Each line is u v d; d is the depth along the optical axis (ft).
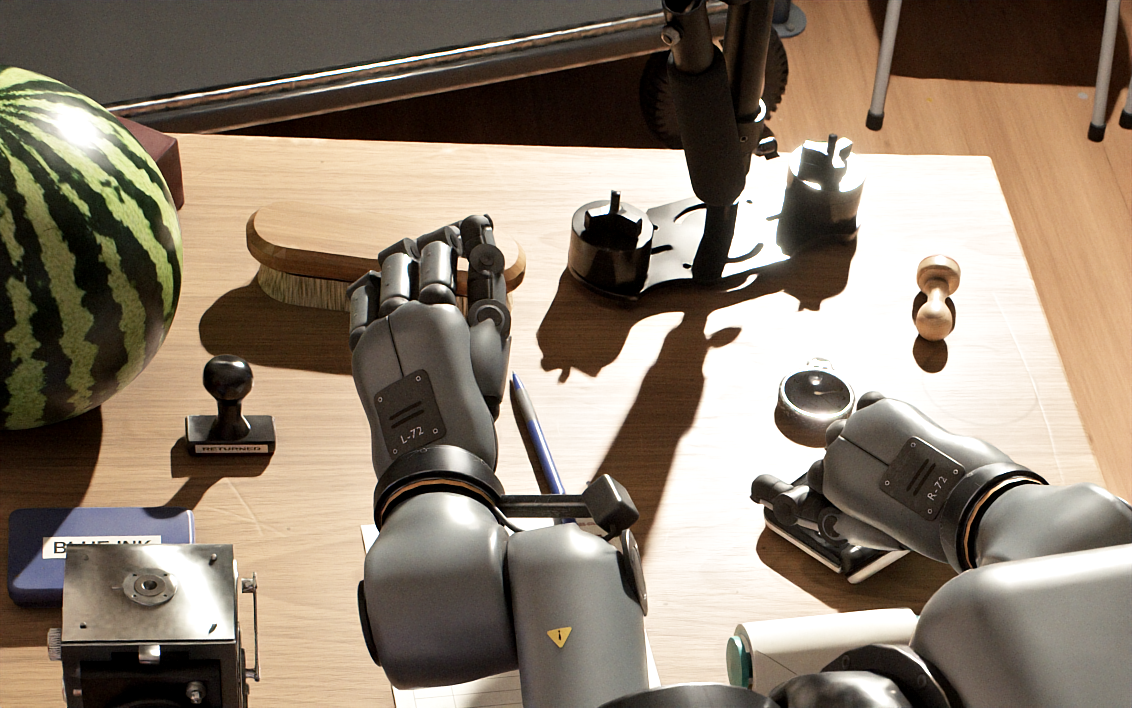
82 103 4.523
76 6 8.863
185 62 8.774
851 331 5.370
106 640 3.848
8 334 4.379
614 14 9.432
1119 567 2.579
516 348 5.147
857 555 4.835
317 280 5.074
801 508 4.448
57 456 4.724
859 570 4.791
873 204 5.676
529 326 5.199
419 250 4.293
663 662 4.645
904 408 4.330
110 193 4.442
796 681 2.574
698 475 4.993
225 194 5.300
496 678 4.544
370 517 4.760
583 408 5.064
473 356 4.168
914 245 5.604
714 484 4.984
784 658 4.514
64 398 4.542
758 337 5.304
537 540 3.889
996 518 4.059
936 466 4.248
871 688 2.514
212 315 5.051
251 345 5.014
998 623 2.503
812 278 5.465
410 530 3.929
